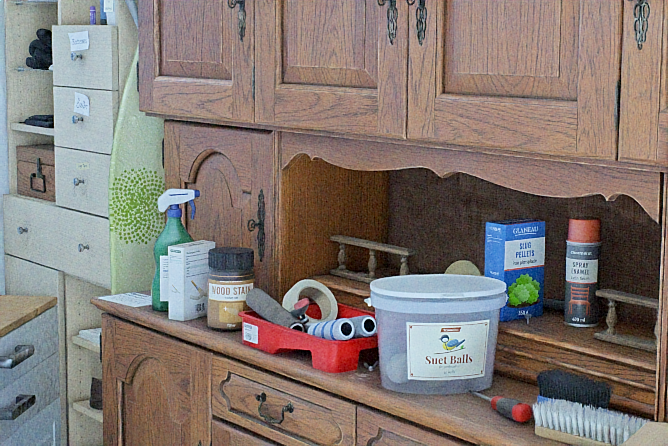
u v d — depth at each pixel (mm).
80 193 3674
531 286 2659
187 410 3084
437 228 3070
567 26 2214
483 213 2945
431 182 3075
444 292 2449
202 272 3118
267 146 3030
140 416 3243
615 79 2133
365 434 2534
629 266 2628
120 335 3289
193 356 3018
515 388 2524
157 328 3125
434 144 2520
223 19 3031
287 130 2896
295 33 2810
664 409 2184
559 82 2236
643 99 2090
